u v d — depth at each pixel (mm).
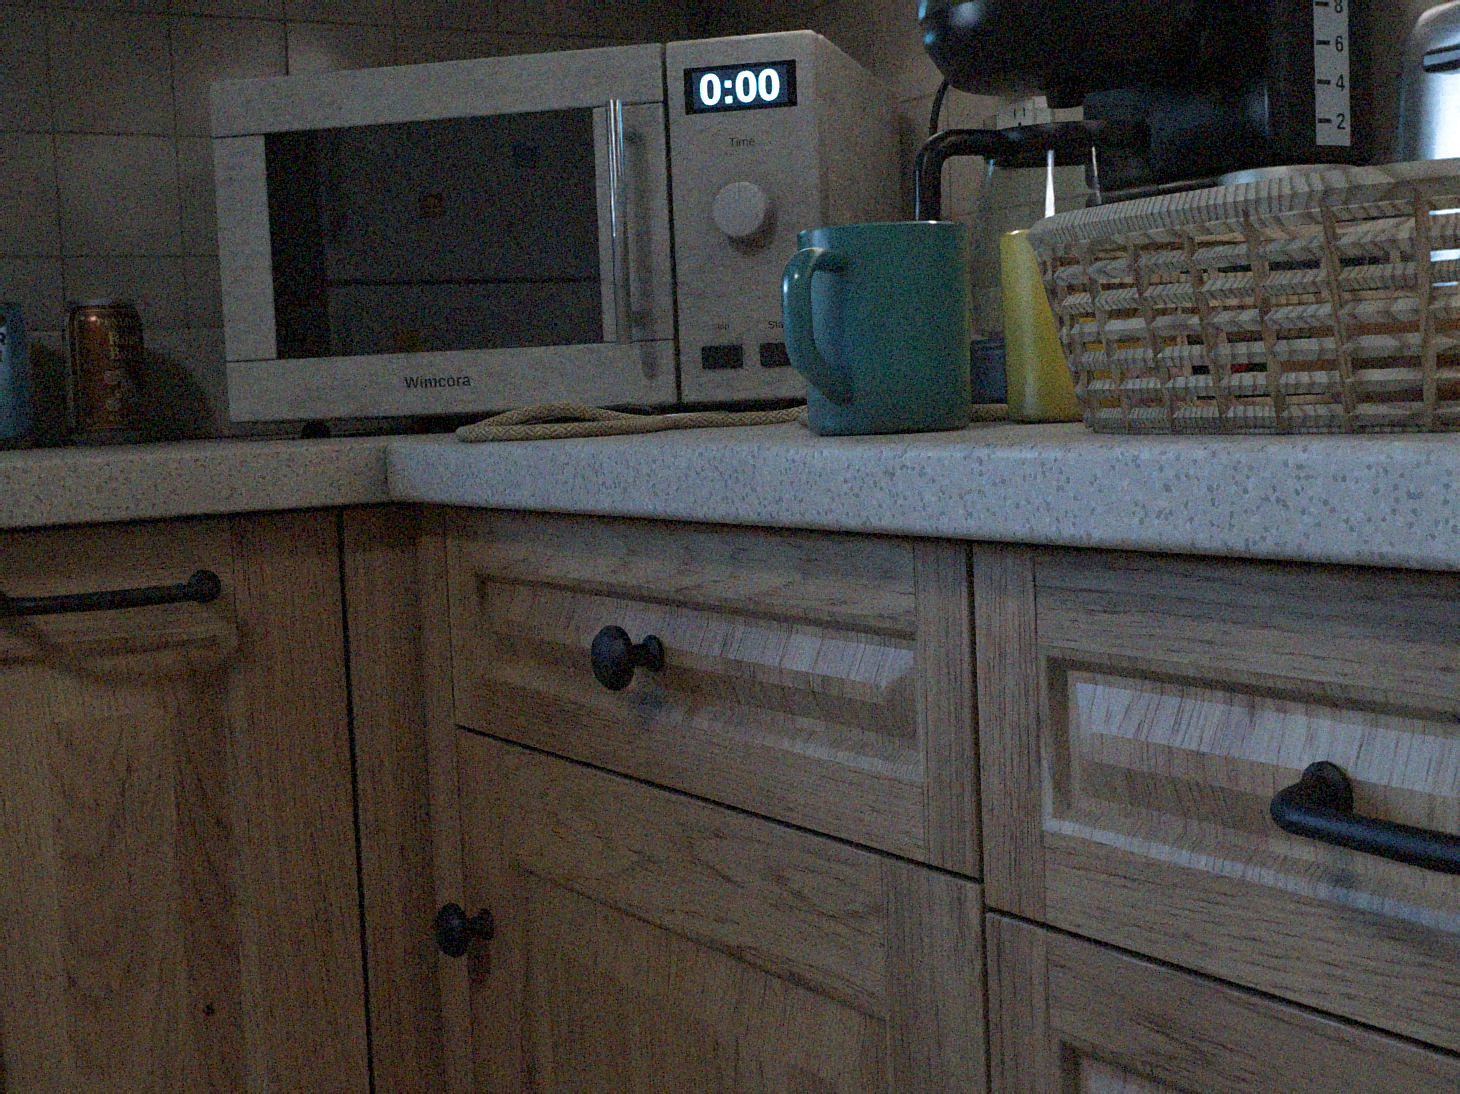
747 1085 1032
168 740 1278
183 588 1236
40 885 1244
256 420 1604
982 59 1250
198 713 1291
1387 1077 669
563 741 1182
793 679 965
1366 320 671
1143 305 753
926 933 885
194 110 1862
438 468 1232
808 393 979
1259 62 1277
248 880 1308
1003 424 1052
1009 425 1025
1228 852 730
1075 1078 816
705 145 1497
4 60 1776
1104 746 778
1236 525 666
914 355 946
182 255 1862
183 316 1865
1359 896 675
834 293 951
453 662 1313
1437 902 651
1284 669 694
